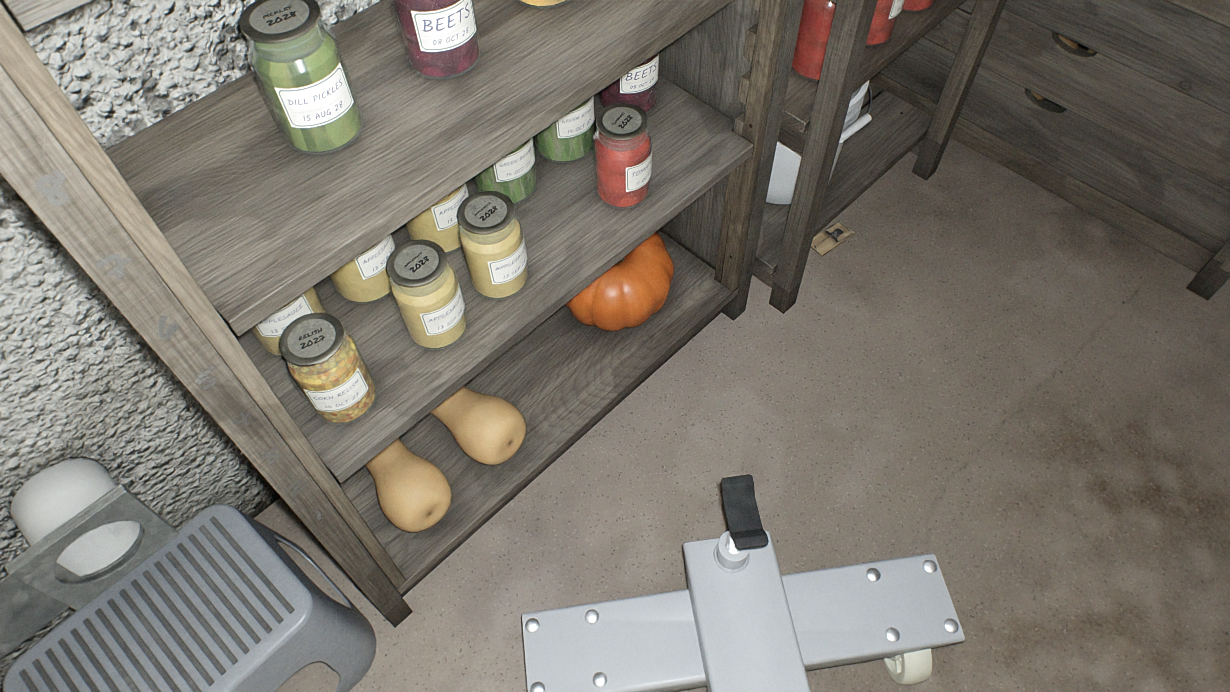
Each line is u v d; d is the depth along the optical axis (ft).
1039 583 4.424
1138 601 4.364
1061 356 5.208
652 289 4.644
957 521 4.621
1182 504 4.657
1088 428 4.927
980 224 5.818
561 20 3.030
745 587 3.778
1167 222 5.369
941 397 5.058
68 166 1.720
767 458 4.849
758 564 3.836
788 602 3.898
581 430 4.604
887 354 5.234
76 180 1.749
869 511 4.660
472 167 2.662
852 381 5.129
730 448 4.889
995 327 5.336
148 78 2.830
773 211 5.387
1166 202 5.293
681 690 4.154
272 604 3.671
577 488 4.762
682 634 3.824
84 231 1.828
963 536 4.573
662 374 5.177
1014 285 5.520
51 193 1.726
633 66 2.973
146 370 3.526
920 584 3.937
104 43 2.668
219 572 3.749
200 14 2.826
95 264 1.892
